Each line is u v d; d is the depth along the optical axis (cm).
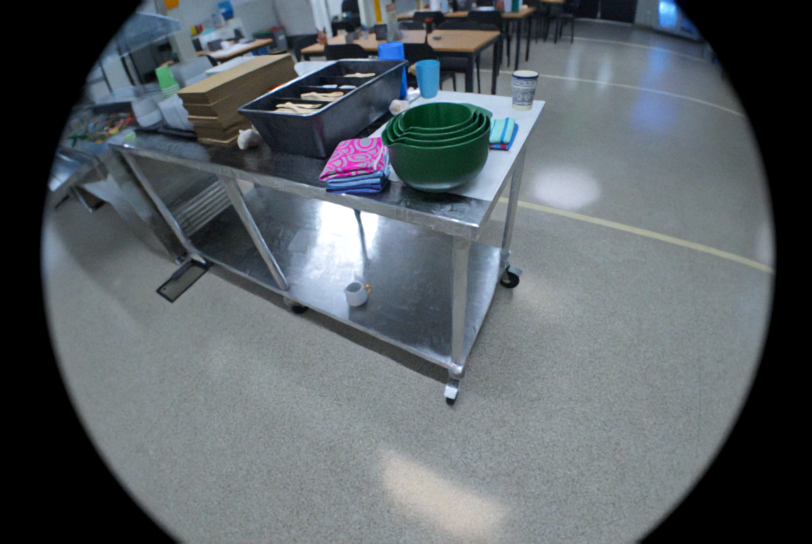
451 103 67.6
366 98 91.3
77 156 139.2
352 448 114.9
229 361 145.4
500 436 113.1
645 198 202.5
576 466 102.4
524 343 138.9
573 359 131.0
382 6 579.4
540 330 142.6
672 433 104.0
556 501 95.7
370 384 132.4
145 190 157.7
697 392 112.6
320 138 81.0
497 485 101.7
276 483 107.3
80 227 252.2
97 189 178.1
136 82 137.1
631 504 90.3
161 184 164.7
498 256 147.5
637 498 91.2
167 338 157.4
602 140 263.5
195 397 133.1
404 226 169.5
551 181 224.9
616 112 304.8
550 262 170.8
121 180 145.1
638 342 132.3
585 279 160.3
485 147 62.0
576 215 195.9
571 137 270.7
